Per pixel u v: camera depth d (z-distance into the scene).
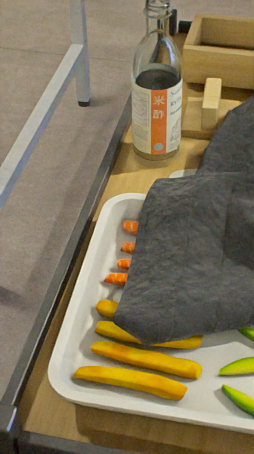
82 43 2.222
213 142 0.859
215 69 0.961
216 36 1.022
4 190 1.768
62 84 2.078
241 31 1.008
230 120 0.877
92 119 2.329
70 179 2.125
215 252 0.734
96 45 2.646
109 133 2.276
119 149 0.889
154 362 0.658
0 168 1.818
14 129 2.300
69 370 0.659
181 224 0.752
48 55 2.603
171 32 1.081
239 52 0.942
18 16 2.805
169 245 0.737
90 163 2.175
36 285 1.840
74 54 2.186
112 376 0.648
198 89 0.985
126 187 0.847
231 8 2.820
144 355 0.663
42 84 2.474
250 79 0.959
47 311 0.701
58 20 2.778
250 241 0.726
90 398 0.614
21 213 2.027
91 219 0.804
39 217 2.015
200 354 0.675
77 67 2.193
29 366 0.660
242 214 0.742
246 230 0.729
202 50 0.948
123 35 2.692
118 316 0.668
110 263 0.757
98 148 2.225
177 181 0.795
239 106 0.920
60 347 0.651
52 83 2.079
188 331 0.661
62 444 0.602
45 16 2.801
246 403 0.628
